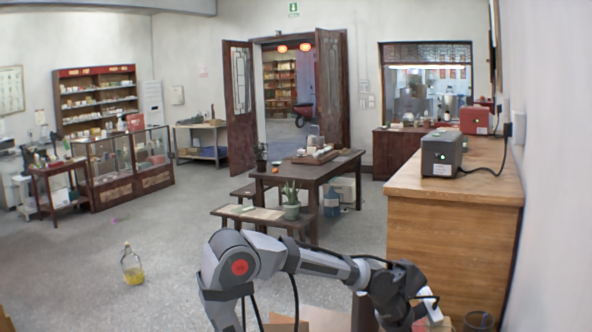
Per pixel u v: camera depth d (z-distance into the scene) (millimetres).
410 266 678
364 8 5713
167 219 4542
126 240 3900
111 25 6921
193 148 7388
